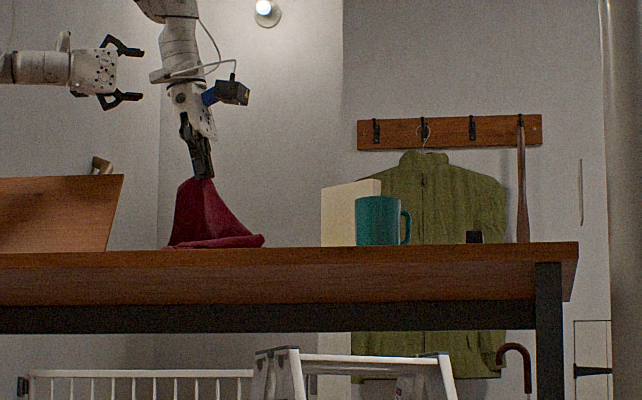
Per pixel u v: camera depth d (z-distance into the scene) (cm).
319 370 332.1
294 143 555.8
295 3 567.4
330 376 383.6
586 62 441.9
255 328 282.5
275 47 565.0
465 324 276.1
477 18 450.3
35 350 416.0
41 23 428.4
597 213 432.0
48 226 290.0
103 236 286.0
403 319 278.2
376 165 445.9
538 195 436.0
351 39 455.5
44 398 422.3
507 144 438.9
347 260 227.2
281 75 562.2
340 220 280.3
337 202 281.6
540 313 223.5
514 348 397.3
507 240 434.7
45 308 290.2
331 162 551.9
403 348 423.2
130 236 520.2
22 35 411.7
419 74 449.6
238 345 543.2
